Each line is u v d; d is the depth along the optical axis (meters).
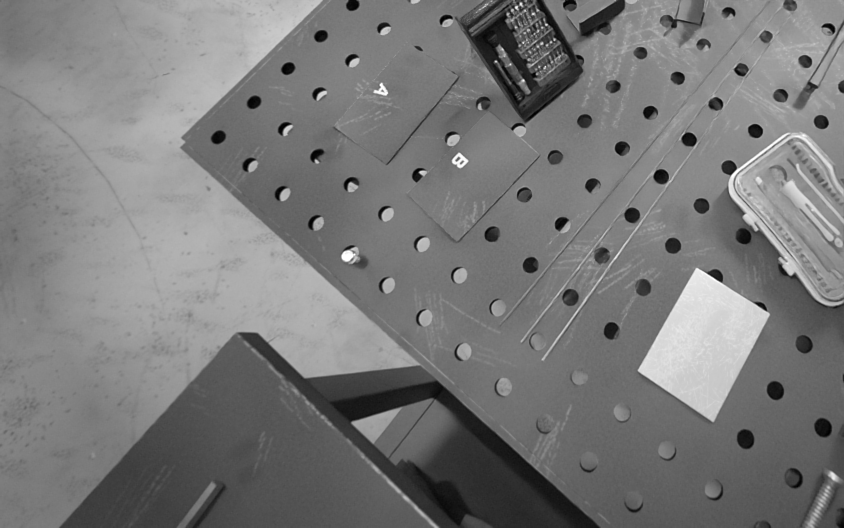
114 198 1.574
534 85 0.675
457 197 0.646
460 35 0.714
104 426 1.394
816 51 0.701
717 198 0.645
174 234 1.541
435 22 0.720
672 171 0.656
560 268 0.623
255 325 1.464
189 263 1.516
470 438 1.206
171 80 1.685
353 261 0.607
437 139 0.671
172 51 1.715
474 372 0.591
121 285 1.500
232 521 0.568
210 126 0.680
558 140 0.669
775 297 0.610
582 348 0.597
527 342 0.599
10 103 1.668
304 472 0.581
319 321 1.465
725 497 0.552
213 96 1.667
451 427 1.213
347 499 0.573
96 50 1.719
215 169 0.663
